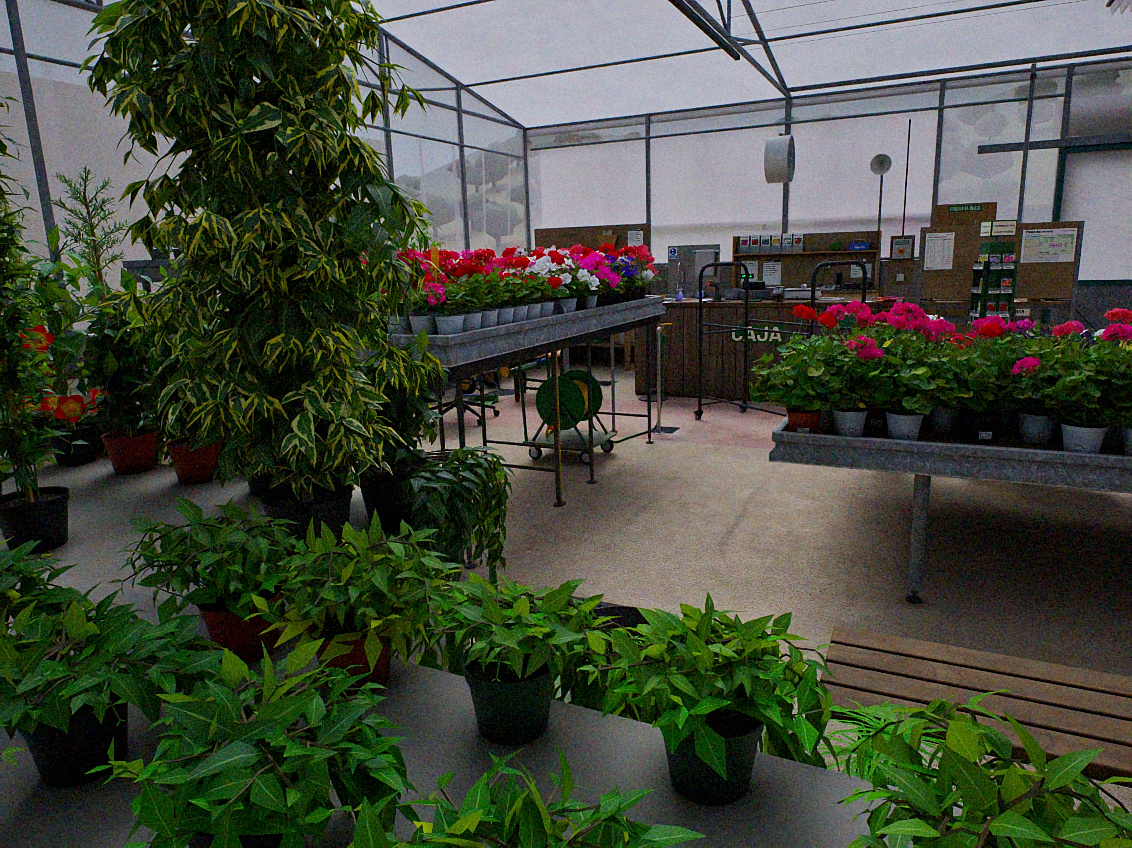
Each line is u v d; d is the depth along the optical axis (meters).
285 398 1.213
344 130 1.263
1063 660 2.476
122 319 2.035
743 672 0.657
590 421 4.487
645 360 7.243
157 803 0.543
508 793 0.495
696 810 0.688
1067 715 1.481
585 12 6.664
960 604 2.883
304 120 1.195
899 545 3.467
